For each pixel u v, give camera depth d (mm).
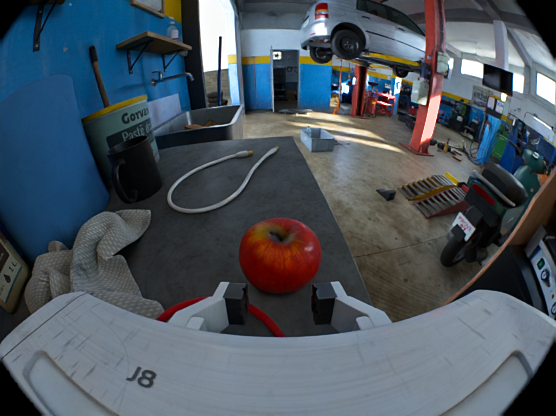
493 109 1916
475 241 815
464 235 681
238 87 4729
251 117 4810
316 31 2263
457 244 768
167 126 858
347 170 2183
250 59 4896
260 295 155
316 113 5205
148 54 627
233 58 4187
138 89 622
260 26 5891
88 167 220
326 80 5436
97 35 272
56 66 172
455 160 2693
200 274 172
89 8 161
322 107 6037
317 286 88
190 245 202
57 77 105
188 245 202
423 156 2692
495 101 1768
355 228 1398
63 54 176
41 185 122
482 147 2594
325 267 176
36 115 89
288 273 122
